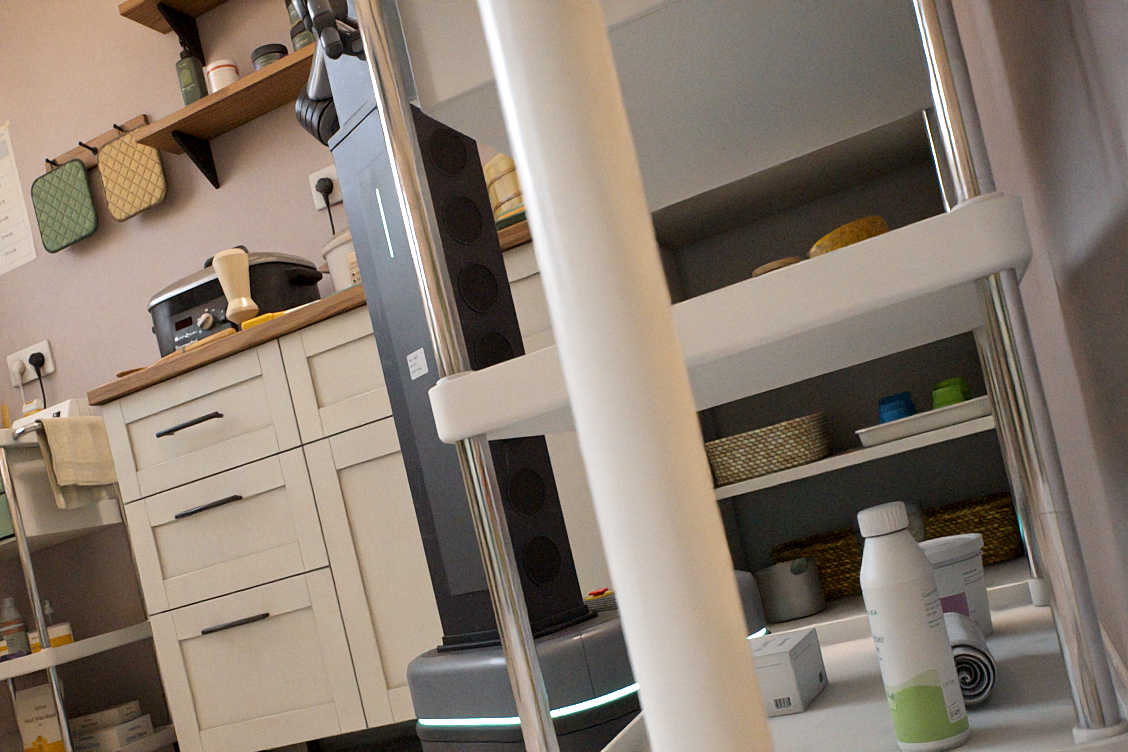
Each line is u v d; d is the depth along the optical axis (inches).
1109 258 28.94
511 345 61.25
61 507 103.13
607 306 11.60
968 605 42.00
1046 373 61.62
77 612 121.88
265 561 90.28
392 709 86.89
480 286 60.69
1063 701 31.59
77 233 115.14
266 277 95.52
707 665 11.56
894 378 87.48
